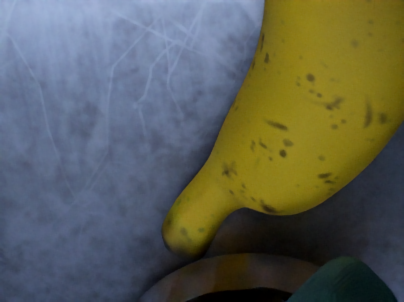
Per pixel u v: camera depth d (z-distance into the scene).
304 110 0.178
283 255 0.234
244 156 0.193
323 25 0.167
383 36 0.165
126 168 0.223
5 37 0.209
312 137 0.181
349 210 0.227
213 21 0.206
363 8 0.163
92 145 0.221
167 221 0.219
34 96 0.215
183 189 0.225
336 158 0.183
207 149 0.220
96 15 0.206
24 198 0.228
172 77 0.212
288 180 0.189
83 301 0.241
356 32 0.166
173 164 0.222
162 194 0.226
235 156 0.196
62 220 0.230
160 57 0.210
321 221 0.229
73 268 0.237
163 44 0.208
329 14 0.166
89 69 0.212
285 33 0.174
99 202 0.228
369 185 0.224
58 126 0.218
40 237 0.233
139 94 0.214
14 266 0.237
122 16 0.206
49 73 0.212
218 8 0.204
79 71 0.212
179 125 0.218
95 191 0.226
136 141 0.220
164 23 0.206
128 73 0.212
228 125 0.199
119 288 0.239
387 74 0.170
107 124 0.218
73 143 0.220
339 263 0.117
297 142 0.183
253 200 0.197
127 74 0.212
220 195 0.208
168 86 0.213
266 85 0.184
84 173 0.224
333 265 0.117
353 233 0.230
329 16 0.166
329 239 0.231
